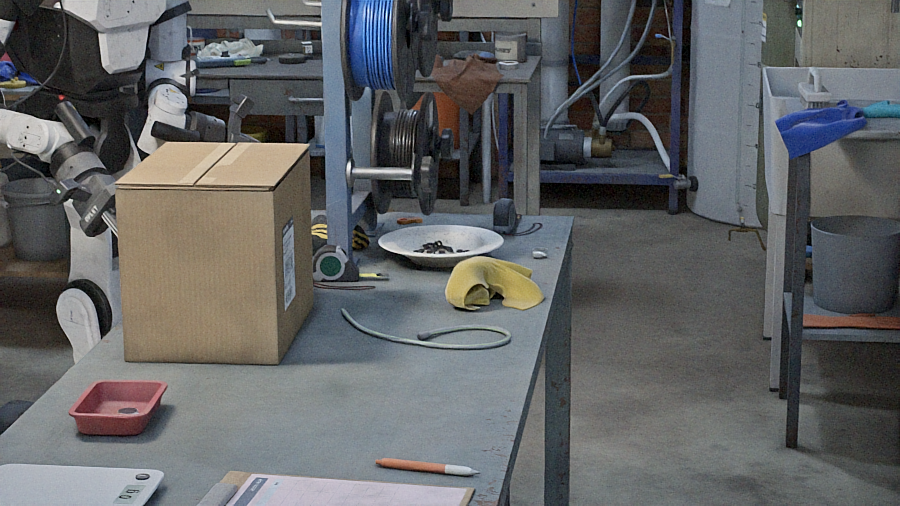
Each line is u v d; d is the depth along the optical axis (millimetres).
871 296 4869
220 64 5593
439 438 2444
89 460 2372
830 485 4550
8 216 5875
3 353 5639
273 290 2721
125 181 2712
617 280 6416
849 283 4861
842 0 5567
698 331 5820
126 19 3658
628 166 7522
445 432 2466
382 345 2846
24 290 6334
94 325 3795
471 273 3037
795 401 4771
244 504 2214
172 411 2554
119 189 2703
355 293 3135
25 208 5806
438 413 2540
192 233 2709
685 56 7805
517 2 5785
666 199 7642
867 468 4660
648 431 4933
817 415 5049
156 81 3898
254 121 8120
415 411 2548
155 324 2752
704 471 4647
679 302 6143
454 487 2264
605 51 7635
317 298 3106
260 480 2289
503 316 2996
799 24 5650
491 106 7967
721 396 5208
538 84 5862
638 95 7873
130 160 3852
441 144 3477
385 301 3086
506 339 2849
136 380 2578
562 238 3500
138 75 3767
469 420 2511
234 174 2753
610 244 6911
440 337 2885
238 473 2314
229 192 2688
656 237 7012
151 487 2232
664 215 7363
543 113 7734
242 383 2671
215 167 2804
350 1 3105
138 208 2708
